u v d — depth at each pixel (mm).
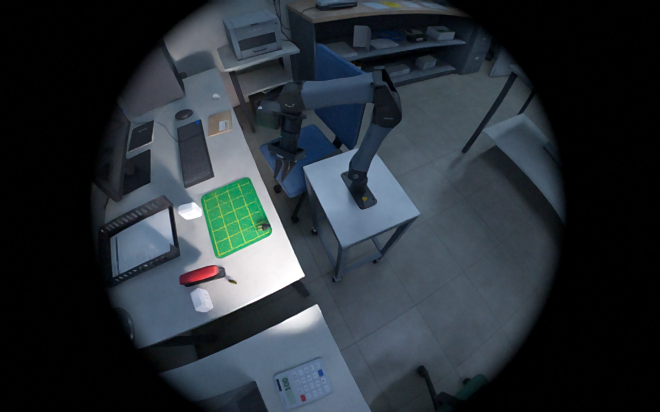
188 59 1683
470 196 1697
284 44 1648
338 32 2126
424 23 2424
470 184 1757
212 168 891
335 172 883
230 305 631
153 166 915
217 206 803
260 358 560
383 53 1976
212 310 622
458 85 2555
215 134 1004
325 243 1289
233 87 2118
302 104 516
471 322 1229
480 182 1769
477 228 1552
